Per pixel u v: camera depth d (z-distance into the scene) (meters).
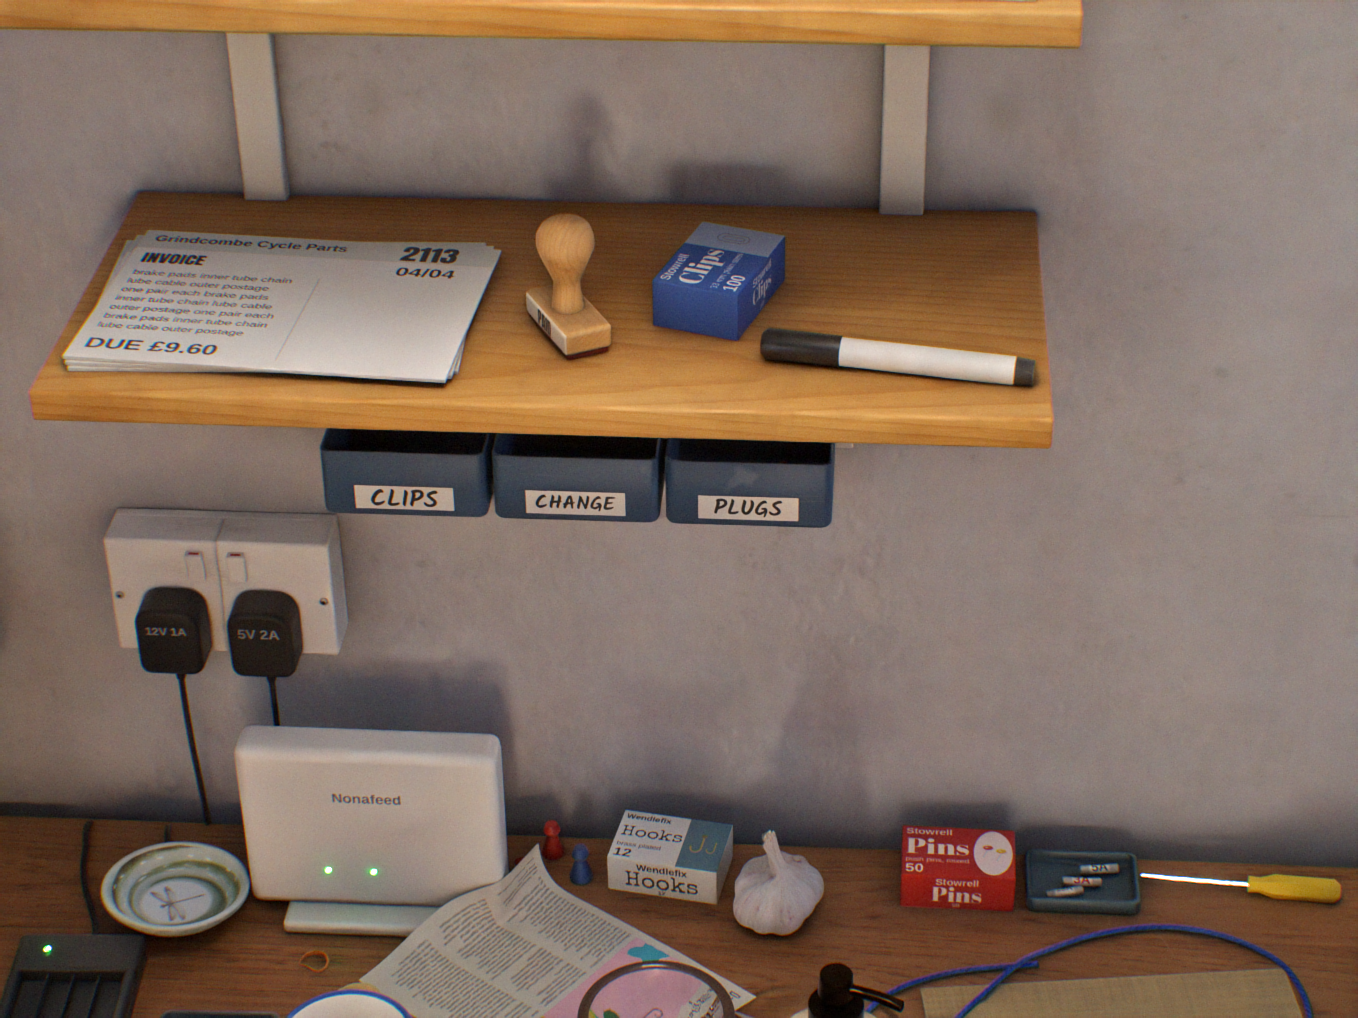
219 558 1.703
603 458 1.580
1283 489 1.660
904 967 1.714
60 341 1.450
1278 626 1.716
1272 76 1.514
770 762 1.806
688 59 1.534
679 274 1.446
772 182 1.573
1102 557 1.697
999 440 1.377
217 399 1.399
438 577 1.743
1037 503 1.679
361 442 1.681
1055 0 1.263
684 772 1.816
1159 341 1.611
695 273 1.447
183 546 1.700
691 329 1.448
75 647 1.796
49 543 1.752
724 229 1.490
